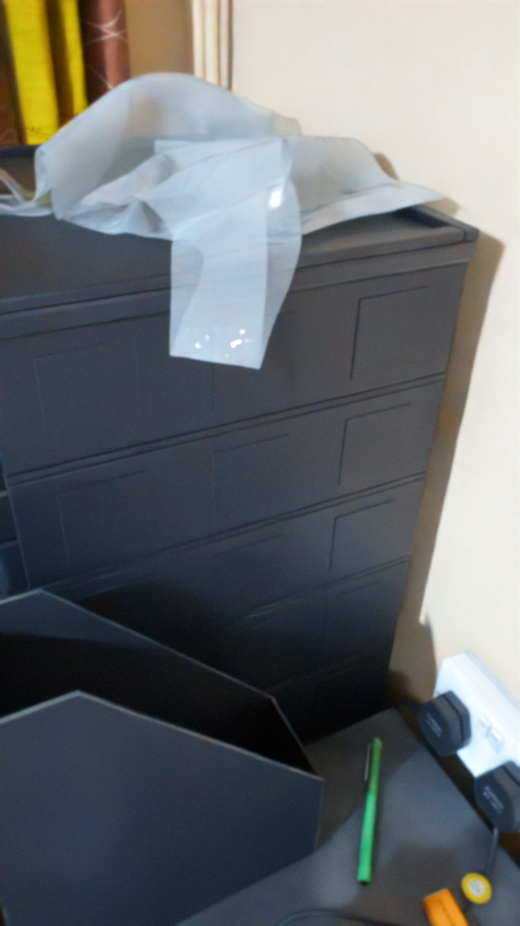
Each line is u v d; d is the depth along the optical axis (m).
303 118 0.751
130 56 0.939
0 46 0.819
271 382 0.498
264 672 0.674
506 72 0.508
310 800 0.590
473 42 0.528
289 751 0.636
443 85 0.564
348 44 0.657
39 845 0.453
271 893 0.617
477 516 0.653
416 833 0.663
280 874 0.630
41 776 0.419
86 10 0.823
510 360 0.570
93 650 0.510
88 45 0.845
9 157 0.676
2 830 0.429
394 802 0.687
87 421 0.448
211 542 0.556
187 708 0.596
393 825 0.668
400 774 0.710
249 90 0.837
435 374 0.572
